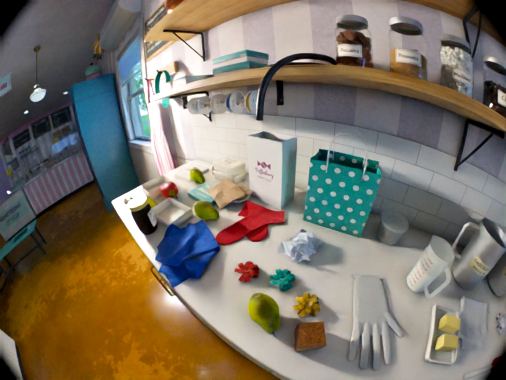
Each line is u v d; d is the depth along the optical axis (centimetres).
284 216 61.3
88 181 318.1
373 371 17.2
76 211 230.9
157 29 47.2
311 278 39.9
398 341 20.6
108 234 182.2
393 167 46.8
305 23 40.2
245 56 41.4
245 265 43.3
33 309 63.2
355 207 45.7
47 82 155.9
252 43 55.6
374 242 46.4
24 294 69.7
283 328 30.0
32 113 201.3
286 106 62.8
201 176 83.7
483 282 17.9
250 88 68.0
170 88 62.2
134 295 117.1
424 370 11.4
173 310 110.1
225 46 62.9
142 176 231.2
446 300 22.4
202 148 107.0
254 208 64.0
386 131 44.1
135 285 125.9
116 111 188.4
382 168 49.7
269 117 69.0
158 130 122.2
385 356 18.7
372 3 22.9
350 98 46.8
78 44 131.2
